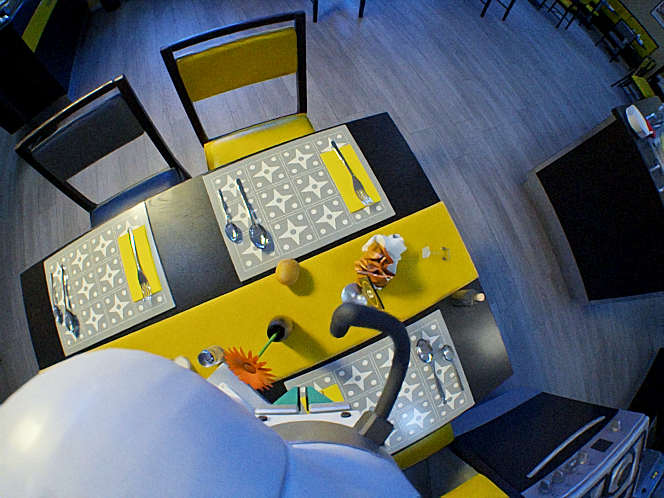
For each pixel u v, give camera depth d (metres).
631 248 0.915
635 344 1.468
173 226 0.588
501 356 0.594
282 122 1.002
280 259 0.592
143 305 0.535
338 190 0.641
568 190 1.236
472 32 2.013
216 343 0.541
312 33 1.743
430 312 0.603
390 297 0.601
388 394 0.097
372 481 0.056
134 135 0.730
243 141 0.965
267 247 0.595
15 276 1.118
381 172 0.669
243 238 0.594
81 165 0.683
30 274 0.507
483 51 1.947
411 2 2.020
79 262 0.534
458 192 1.538
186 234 0.587
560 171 1.245
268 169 0.636
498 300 1.414
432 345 0.581
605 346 1.427
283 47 0.739
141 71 1.541
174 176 0.924
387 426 0.094
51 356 0.470
